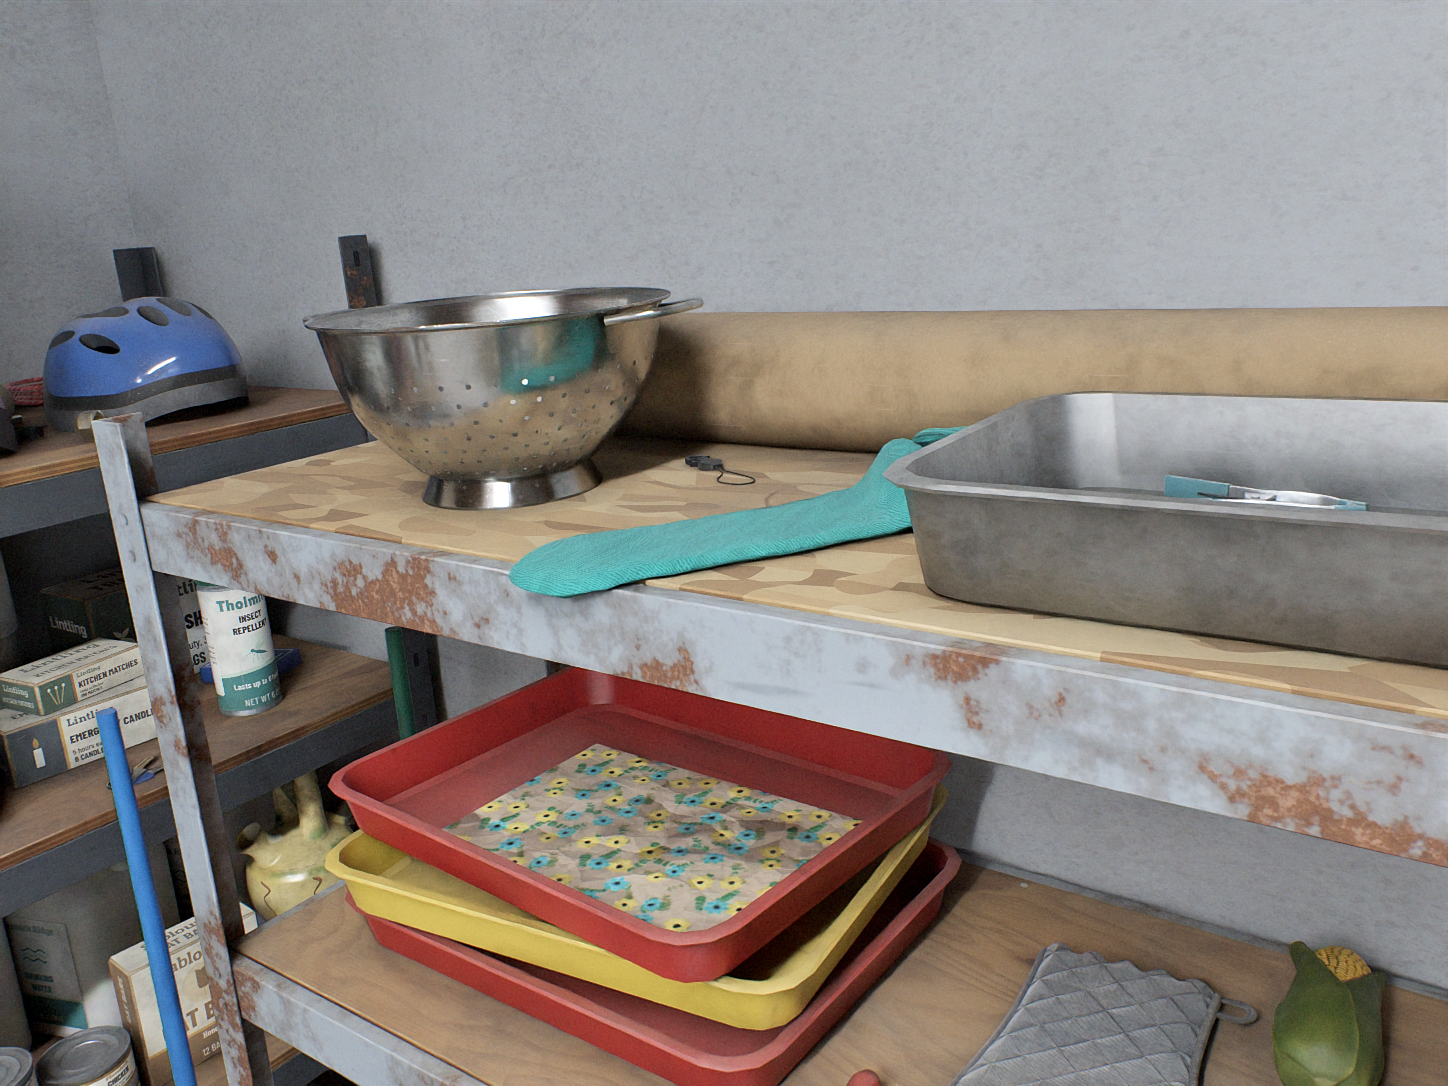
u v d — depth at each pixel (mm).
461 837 972
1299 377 674
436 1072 857
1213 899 963
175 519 870
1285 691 451
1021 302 931
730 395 897
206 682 1476
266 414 1278
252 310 1528
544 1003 879
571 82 1136
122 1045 1267
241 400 1338
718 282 1094
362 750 1636
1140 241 868
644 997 835
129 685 1313
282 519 819
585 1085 830
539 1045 872
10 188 1517
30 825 1150
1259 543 469
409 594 730
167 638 960
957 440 617
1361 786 429
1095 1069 771
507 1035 885
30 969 1391
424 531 760
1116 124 858
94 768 1262
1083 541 509
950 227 950
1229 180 824
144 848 1116
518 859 933
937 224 956
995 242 932
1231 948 922
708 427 930
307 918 1054
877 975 909
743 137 1041
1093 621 527
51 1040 1409
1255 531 468
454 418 748
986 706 511
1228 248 835
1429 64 743
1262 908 941
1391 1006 850
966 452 625
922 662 524
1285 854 919
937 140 939
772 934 812
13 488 1071
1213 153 826
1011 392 770
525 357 733
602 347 758
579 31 1116
